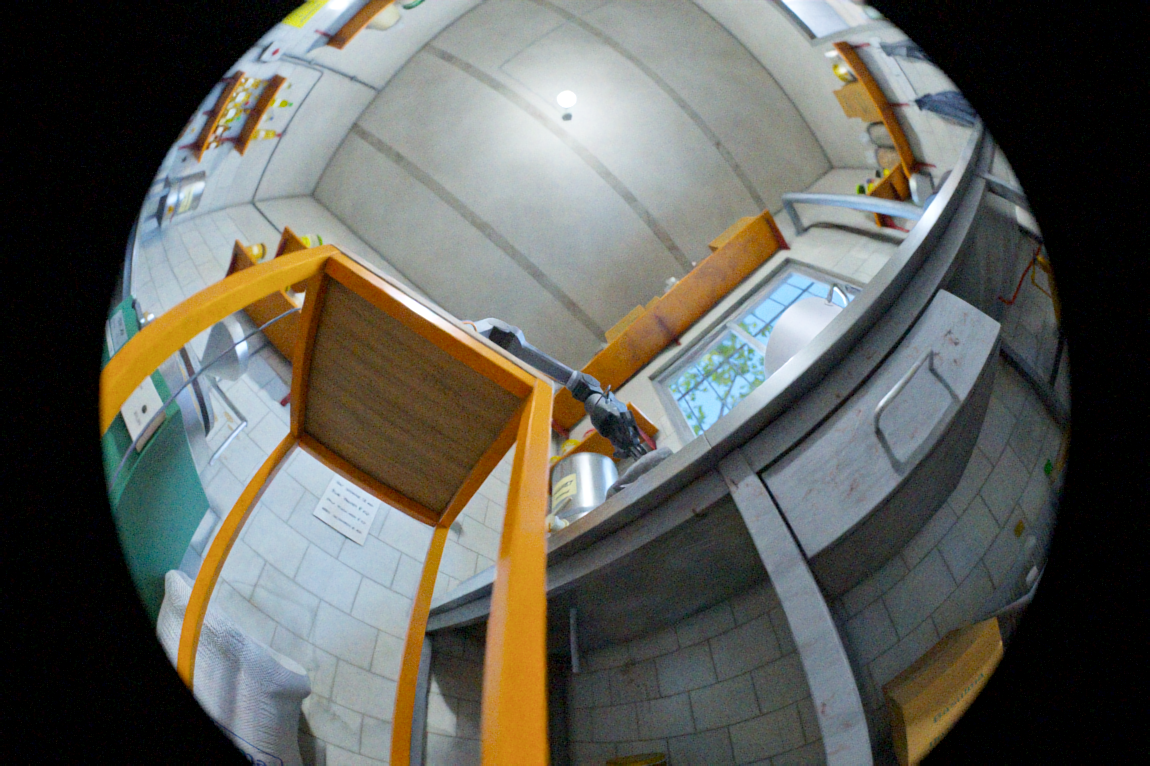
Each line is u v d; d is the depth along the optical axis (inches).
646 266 80.62
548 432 11.40
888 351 9.96
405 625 26.53
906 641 9.58
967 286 8.77
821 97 35.02
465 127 54.66
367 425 14.86
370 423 14.81
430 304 12.12
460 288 80.31
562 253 77.58
